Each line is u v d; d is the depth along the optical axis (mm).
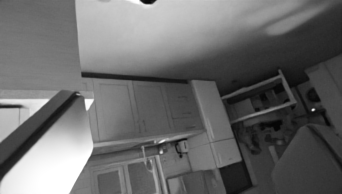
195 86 3045
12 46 689
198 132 2688
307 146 60
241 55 2754
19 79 658
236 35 2226
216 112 3069
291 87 5456
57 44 787
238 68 3191
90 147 80
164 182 2772
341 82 3657
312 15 2185
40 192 51
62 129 57
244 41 2398
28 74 681
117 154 2548
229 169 3850
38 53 730
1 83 624
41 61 724
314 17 2235
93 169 2447
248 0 1720
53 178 56
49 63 738
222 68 3039
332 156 52
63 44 802
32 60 707
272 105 5035
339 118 3636
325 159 53
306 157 60
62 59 773
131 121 2242
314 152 57
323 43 3018
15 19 734
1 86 621
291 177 66
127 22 1641
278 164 75
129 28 1716
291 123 3372
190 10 1678
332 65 3772
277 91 5518
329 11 2184
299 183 61
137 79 2594
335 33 2772
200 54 2457
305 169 60
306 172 59
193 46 2242
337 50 3467
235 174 3886
